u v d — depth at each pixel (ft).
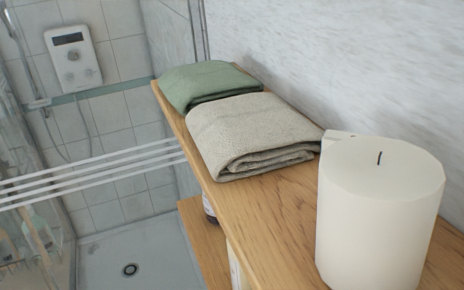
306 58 1.458
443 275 0.830
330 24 1.249
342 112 1.312
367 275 0.737
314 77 1.436
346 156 0.757
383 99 1.090
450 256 0.871
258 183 1.212
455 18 0.804
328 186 0.713
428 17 0.870
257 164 1.237
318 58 1.374
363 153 0.765
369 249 0.702
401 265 0.713
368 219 0.670
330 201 0.724
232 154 1.205
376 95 1.115
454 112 0.867
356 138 0.812
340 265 0.770
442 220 0.970
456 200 0.926
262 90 1.786
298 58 1.520
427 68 0.909
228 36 2.308
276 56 1.716
